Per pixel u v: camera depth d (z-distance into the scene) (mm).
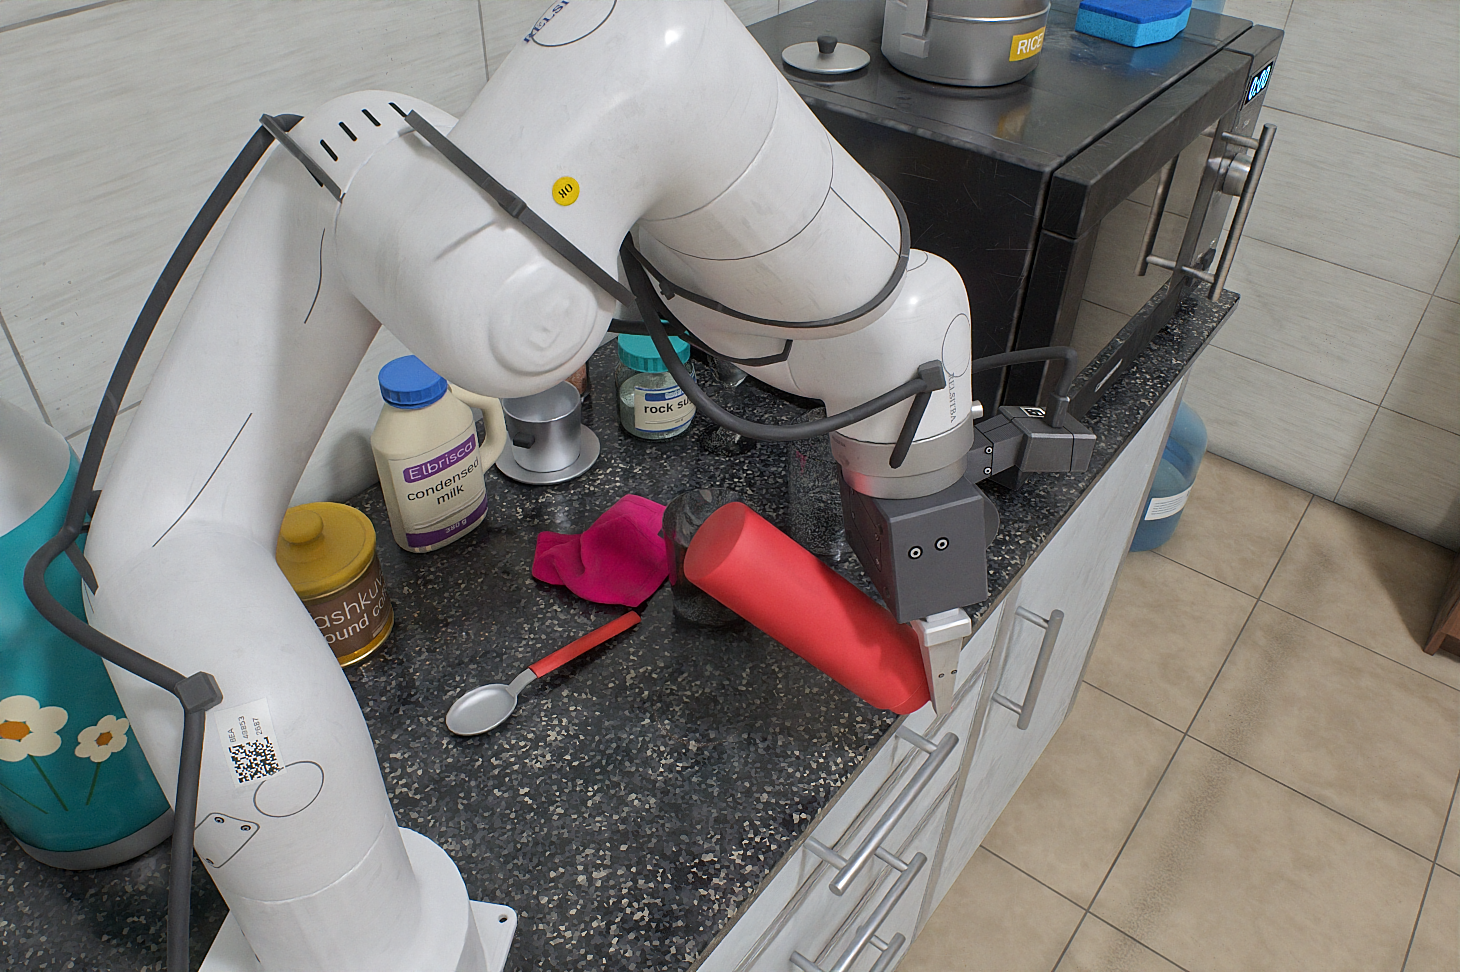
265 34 685
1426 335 1947
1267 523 2170
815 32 953
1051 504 904
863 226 436
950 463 556
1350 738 1752
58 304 650
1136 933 1486
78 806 588
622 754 701
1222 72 906
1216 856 1581
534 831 655
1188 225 1009
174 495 444
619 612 799
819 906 885
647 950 598
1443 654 1898
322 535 727
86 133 621
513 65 347
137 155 651
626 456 943
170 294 422
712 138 361
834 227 424
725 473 928
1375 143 1842
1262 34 999
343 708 412
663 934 606
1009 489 918
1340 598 2006
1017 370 830
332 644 732
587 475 922
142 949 589
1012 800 1655
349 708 417
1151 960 1456
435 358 355
